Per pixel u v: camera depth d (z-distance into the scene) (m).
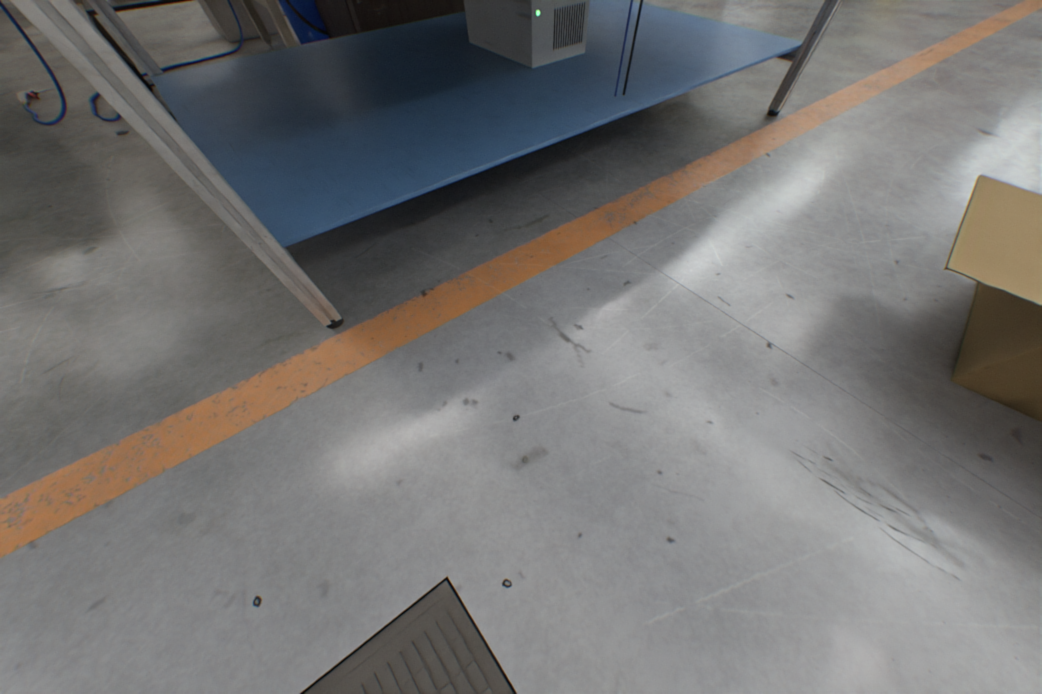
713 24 1.365
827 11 1.132
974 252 0.615
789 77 1.301
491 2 1.100
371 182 0.762
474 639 0.497
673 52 1.194
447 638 0.500
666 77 1.070
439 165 0.798
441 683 0.471
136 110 0.417
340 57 1.216
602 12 1.483
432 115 0.945
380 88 1.055
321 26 1.913
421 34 1.349
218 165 0.812
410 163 0.805
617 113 0.935
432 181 0.760
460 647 0.492
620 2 1.569
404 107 0.977
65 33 0.354
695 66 1.118
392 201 0.724
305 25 1.887
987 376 0.668
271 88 1.068
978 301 0.816
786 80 1.306
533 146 0.842
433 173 0.779
